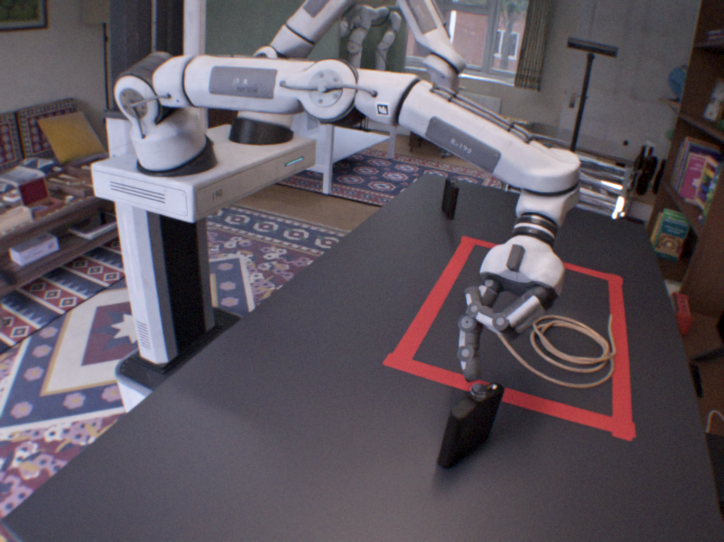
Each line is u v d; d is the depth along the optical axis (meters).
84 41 3.250
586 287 1.097
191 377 0.713
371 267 1.092
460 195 1.619
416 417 0.685
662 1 2.733
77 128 3.070
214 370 0.734
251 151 1.127
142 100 0.805
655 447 0.641
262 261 2.613
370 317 0.910
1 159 2.695
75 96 3.355
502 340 0.870
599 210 2.254
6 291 1.826
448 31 1.038
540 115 5.256
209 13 3.398
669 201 2.150
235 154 1.094
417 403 0.712
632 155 1.882
